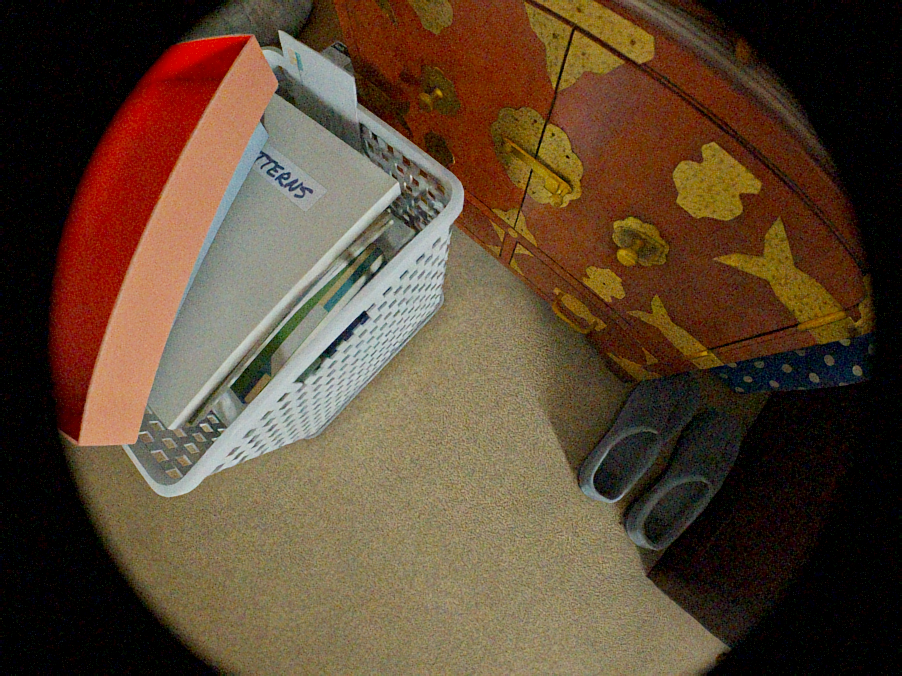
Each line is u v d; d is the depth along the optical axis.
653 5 0.178
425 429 0.599
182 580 0.540
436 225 0.318
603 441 0.567
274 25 0.587
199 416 0.302
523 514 0.574
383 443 0.594
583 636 0.535
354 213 0.319
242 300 0.303
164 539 0.554
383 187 0.325
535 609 0.544
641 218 0.301
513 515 0.574
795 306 0.242
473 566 0.557
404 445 0.594
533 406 0.608
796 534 0.373
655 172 0.254
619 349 0.528
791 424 0.522
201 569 0.546
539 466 0.589
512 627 0.538
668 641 0.530
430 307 0.595
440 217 0.319
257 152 0.328
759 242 0.231
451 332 0.632
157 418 0.337
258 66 0.231
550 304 0.582
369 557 0.558
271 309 0.301
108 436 0.182
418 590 0.549
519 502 0.578
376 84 0.427
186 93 0.257
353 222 0.318
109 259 0.228
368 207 0.321
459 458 0.590
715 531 0.499
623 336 0.488
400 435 0.597
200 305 0.302
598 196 0.319
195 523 0.562
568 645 0.532
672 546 0.555
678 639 0.530
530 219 0.431
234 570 0.548
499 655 0.528
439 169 0.329
